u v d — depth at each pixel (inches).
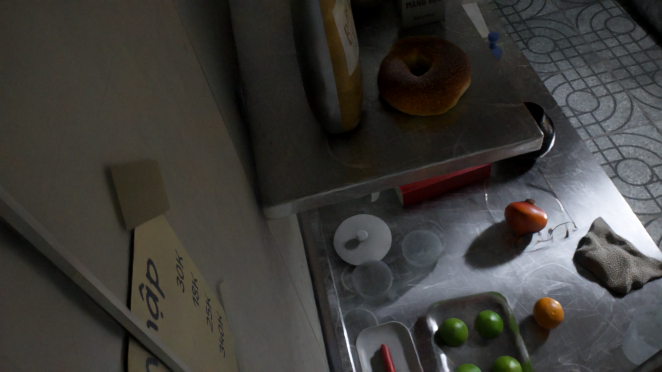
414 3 23.10
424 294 39.63
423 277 40.46
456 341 36.53
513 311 37.94
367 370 36.62
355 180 19.34
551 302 35.98
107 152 6.55
